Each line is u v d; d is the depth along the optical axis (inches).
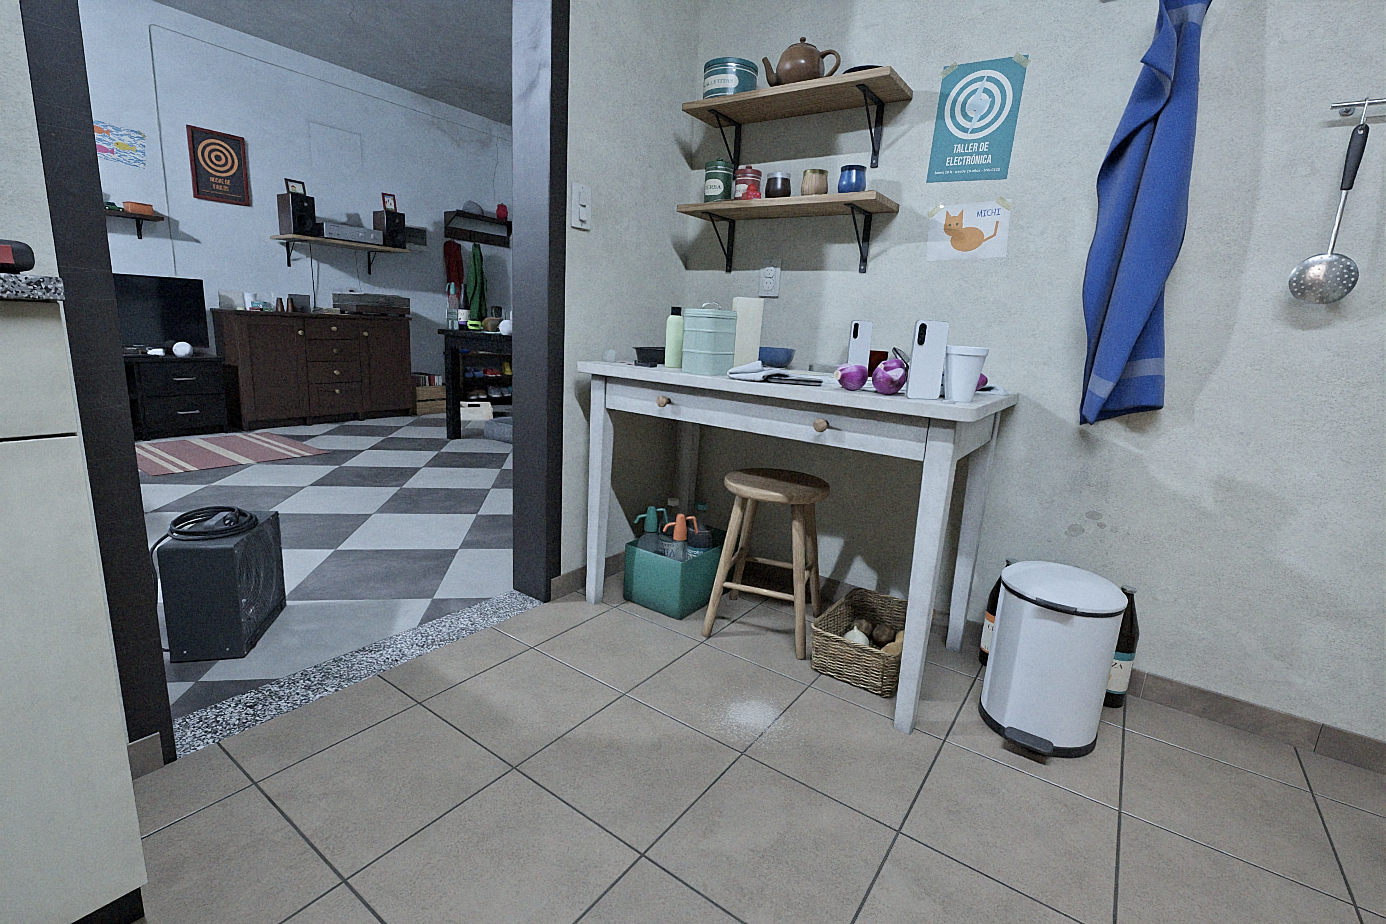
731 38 80.52
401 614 72.67
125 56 145.59
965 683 65.18
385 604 74.86
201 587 59.46
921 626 54.19
